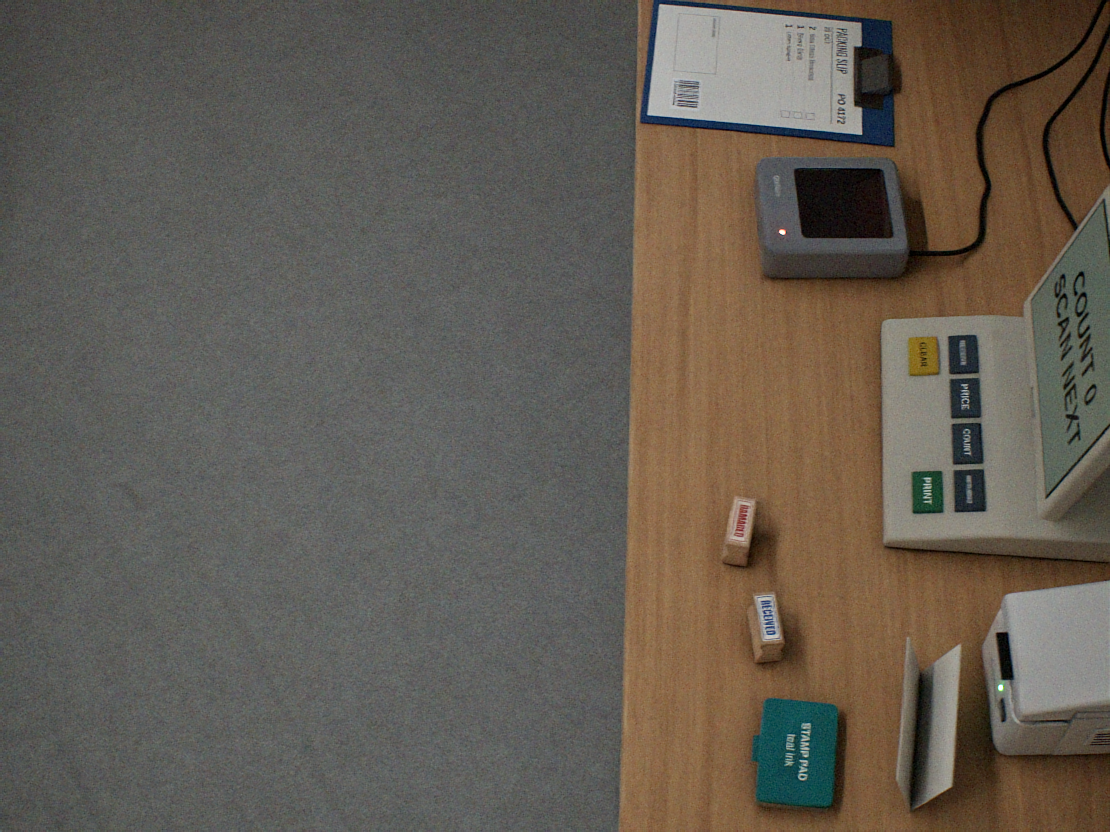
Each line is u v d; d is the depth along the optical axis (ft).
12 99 11.059
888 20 7.267
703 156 6.805
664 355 6.255
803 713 5.399
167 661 8.778
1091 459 5.266
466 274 10.218
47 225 10.436
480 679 8.742
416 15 11.480
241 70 11.188
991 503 5.739
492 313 10.056
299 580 9.056
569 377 9.802
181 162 10.726
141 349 9.901
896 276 6.448
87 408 9.666
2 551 9.133
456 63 11.218
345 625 8.909
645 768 5.356
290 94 11.059
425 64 11.213
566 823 8.305
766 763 5.303
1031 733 5.194
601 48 11.303
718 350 6.269
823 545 5.812
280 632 8.882
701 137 6.863
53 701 8.636
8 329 9.982
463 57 11.250
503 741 8.550
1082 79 6.748
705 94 6.980
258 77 11.150
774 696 5.497
